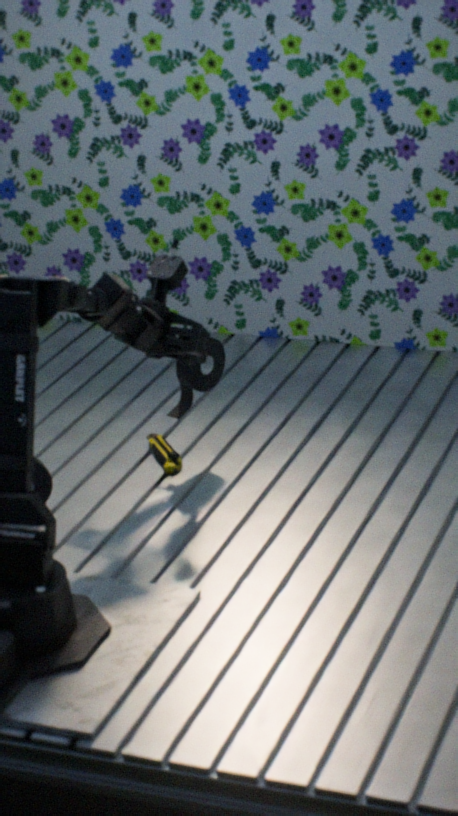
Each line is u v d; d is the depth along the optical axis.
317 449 2.541
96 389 2.812
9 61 2.990
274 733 1.828
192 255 3.011
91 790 1.853
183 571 2.191
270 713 1.866
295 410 2.713
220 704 1.888
